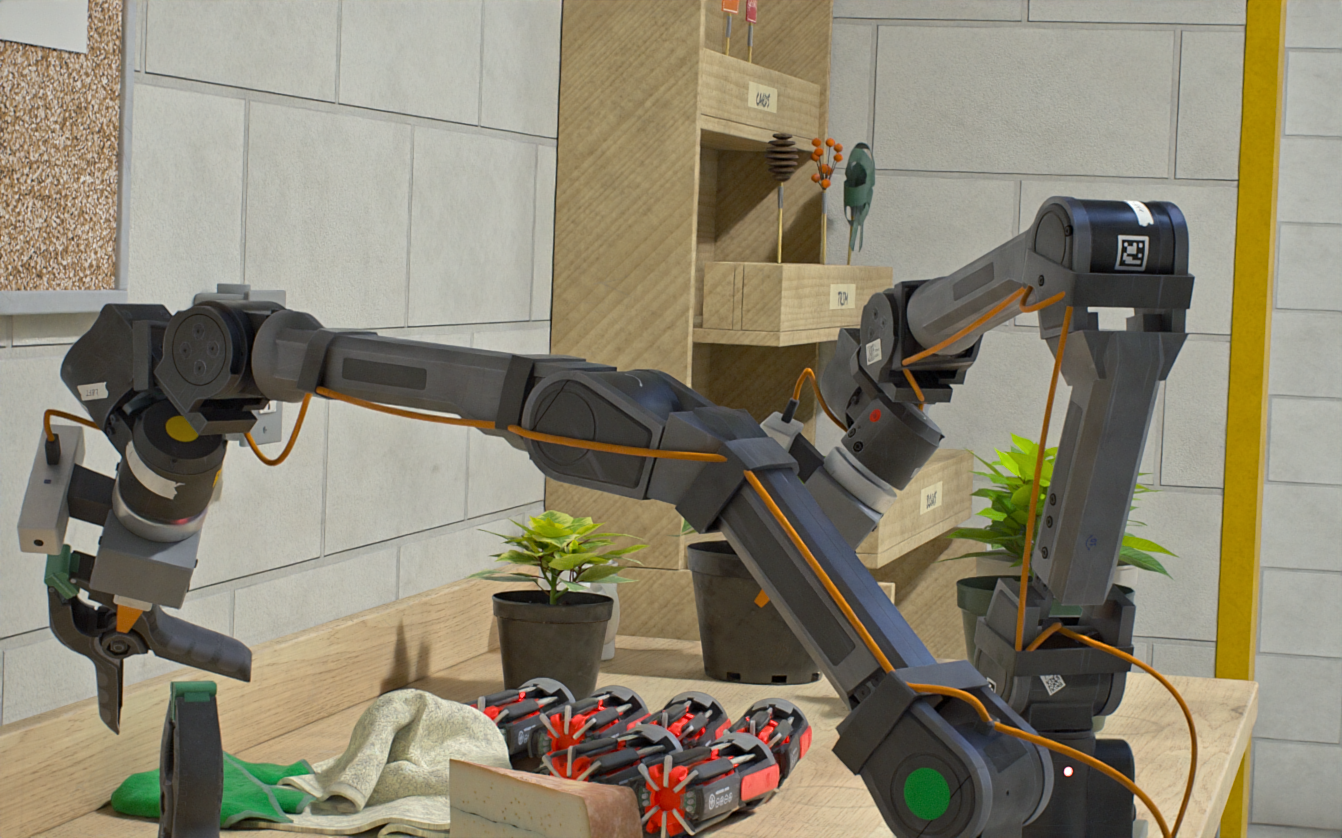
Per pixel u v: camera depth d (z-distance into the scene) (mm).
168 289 2243
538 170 3172
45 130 1994
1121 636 1877
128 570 1787
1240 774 3812
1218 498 3809
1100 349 1795
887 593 3158
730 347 3928
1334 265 6733
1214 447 3808
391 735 2155
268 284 2439
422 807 2082
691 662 2994
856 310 3626
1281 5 3762
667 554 3218
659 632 3224
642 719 2391
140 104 2177
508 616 2662
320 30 2525
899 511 3297
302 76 2490
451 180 2888
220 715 2328
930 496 3506
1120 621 1875
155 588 1798
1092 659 1869
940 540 3868
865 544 3180
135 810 2091
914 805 1452
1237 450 3797
